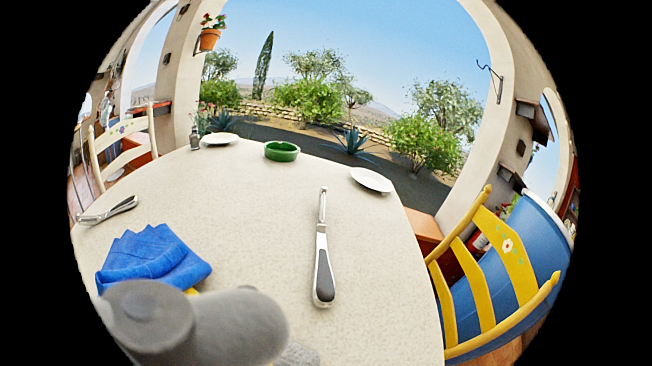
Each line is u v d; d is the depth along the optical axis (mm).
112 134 146
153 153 416
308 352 80
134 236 93
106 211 78
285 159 413
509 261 144
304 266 176
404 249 239
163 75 442
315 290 139
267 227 214
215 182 265
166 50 339
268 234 204
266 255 175
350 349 98
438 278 355
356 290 161
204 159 328
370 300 151
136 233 99
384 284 174
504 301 168
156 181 203
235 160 363
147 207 149
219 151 388
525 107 186
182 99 597
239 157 383
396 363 80
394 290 167
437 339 98
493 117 421
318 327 116
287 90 3621
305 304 135
